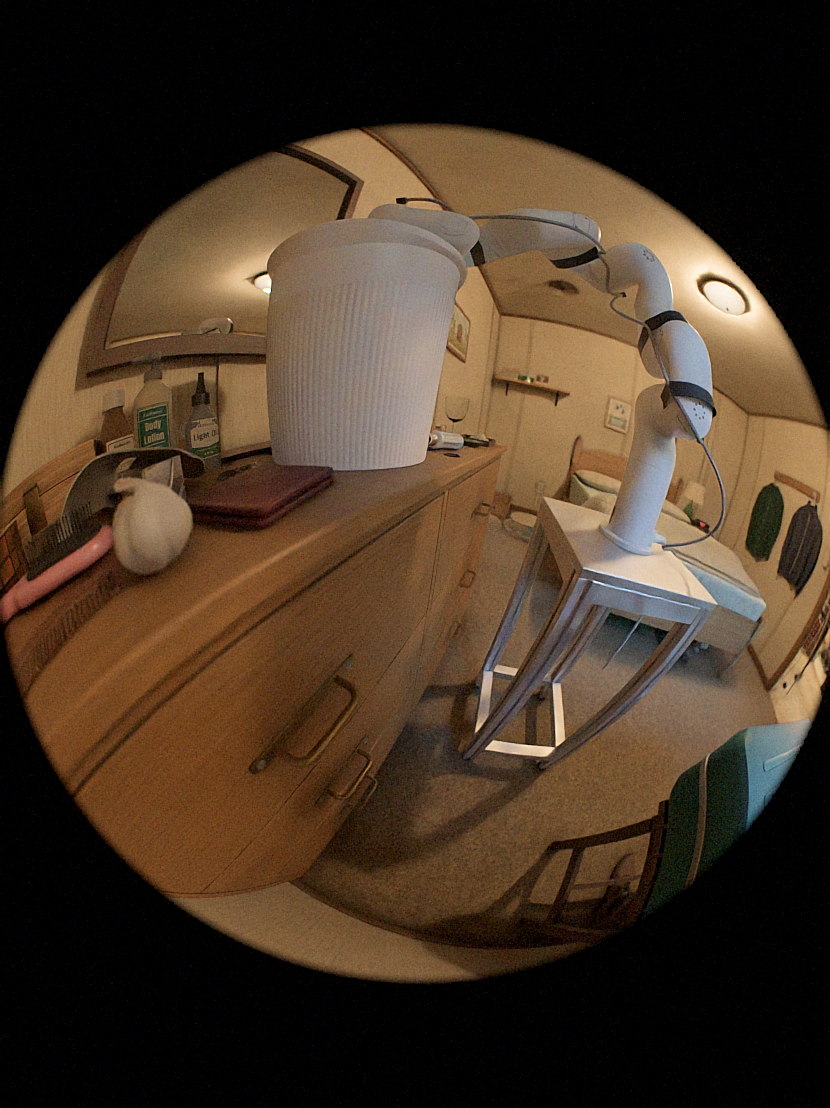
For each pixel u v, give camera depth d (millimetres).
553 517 469
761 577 916
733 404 1032
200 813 69
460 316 1174
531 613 1371
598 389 1949
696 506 1838
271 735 148
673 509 1679
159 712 63
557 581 1686
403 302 182
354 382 219
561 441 2389
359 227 106
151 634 58
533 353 2075
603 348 1699
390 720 500
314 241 112
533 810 499
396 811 512
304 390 218
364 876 303
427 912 201
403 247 137
